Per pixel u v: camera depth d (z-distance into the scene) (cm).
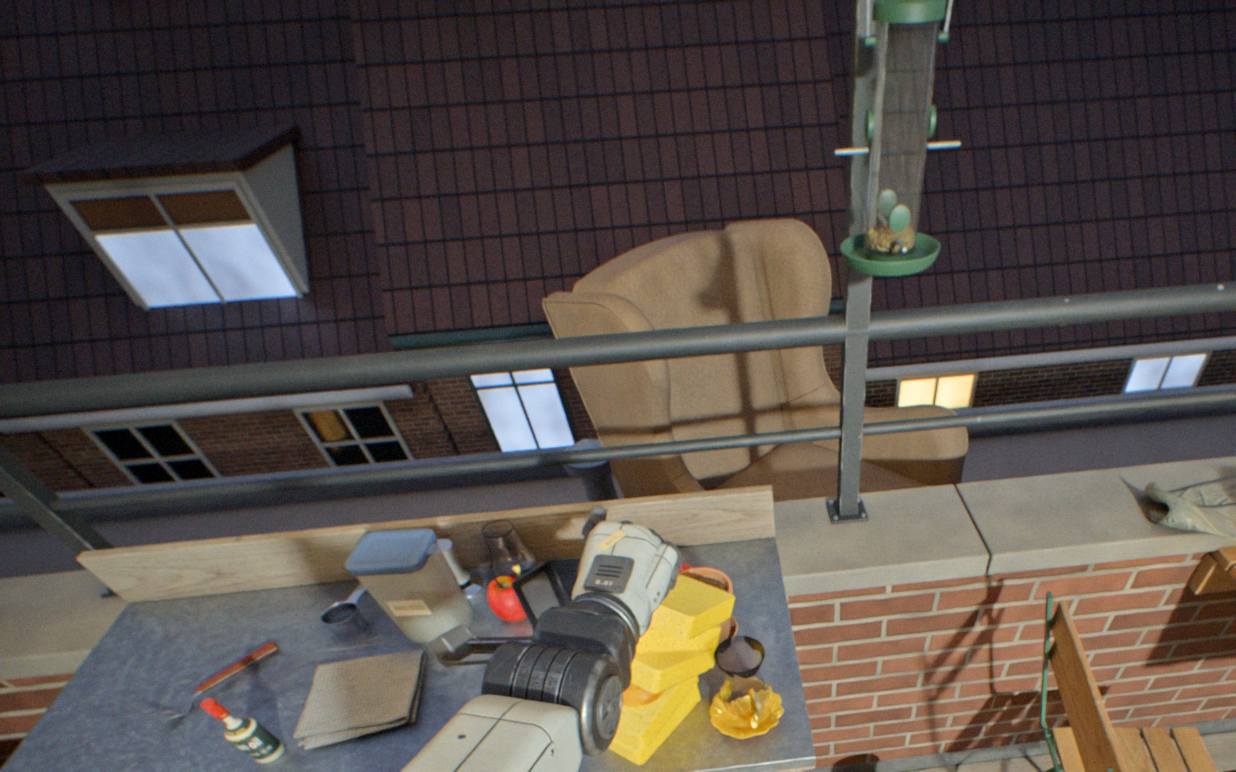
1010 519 127.1
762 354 192.9
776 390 203.4
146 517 278.8
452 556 96.8
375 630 97.8
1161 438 293.4
